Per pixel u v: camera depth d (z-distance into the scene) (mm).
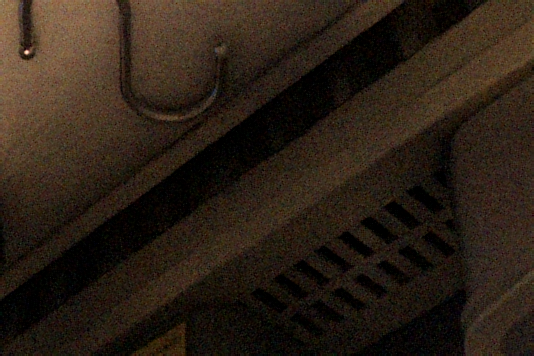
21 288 514
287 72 412
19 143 432
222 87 412
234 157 452
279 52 410
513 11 368
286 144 421
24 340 480
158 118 420
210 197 455
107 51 404
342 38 403
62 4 389
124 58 399
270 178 415
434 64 383
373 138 381
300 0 395
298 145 414
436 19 411
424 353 447
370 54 429
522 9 365
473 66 365
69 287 485
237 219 416
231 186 431
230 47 400
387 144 374
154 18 396
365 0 394
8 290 484
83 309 460
